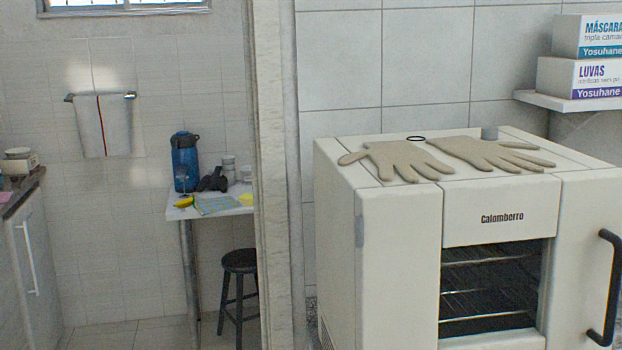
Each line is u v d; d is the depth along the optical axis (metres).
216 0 2.769
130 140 2.831
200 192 2.844
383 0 1.166
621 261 0.831
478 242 0.835
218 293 3.197
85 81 2.765
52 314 2.816
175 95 2.859
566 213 0.848
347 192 0.861
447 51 1.220
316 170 1.119
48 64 2.715
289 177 1.247
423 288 0.841
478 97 1.261
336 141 1.106
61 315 2.965
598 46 1.120
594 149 1.349
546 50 1.259
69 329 3.078
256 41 1.144
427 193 0.799
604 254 0.880
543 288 0.904
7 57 2.676
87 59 2.739
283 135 1.207
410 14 1.184
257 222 1.311
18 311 2.430
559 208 0.846
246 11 1.178
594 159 0.929
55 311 2.868
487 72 1.249
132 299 3.118
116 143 2.791
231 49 2.844
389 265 0.820
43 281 2.718
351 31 1.173
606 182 0.845
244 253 2.866
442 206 0.811
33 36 2.672
